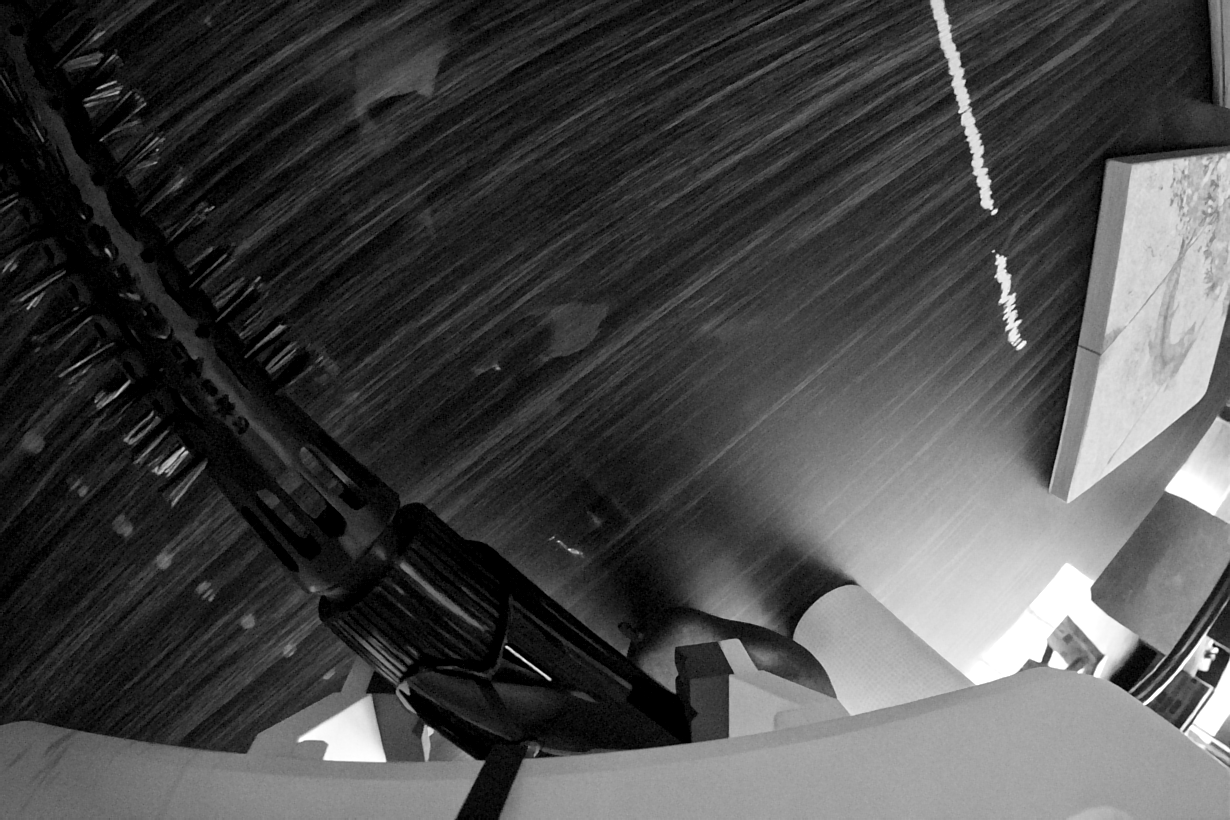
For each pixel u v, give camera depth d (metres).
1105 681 0.109
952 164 0.234
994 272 0.271
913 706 0.102
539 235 0.152
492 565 0.105
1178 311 0.381
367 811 0.058
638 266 0.172
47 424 0.083
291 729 0.075
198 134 0.095
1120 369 0.350
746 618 0.247
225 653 0.122
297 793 0.056
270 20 0.098
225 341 0.074
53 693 0.087
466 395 0.152
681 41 0.158
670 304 0.182
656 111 0.161
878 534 0.283
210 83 0.093
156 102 0.087
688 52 0.160
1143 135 0.317
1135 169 0.291
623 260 0.169
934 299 0.252
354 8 0.108
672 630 0.195
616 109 0.154
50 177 0.051
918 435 0.275
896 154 0.216
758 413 0.216
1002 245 0.268
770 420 0.220
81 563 0.092
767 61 0.175
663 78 0.159
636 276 0.173
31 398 0.080
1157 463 0.504
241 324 0.084
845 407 0.241
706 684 0.121
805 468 0.239
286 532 0.077
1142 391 0.384
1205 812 0.070
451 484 0.156
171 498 0.063
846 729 0.094
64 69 0.055
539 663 0.098
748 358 0.206
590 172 0.155
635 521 0.199
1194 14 0.317
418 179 0.129
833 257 0.214
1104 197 0.303
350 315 0.128
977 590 0.367
